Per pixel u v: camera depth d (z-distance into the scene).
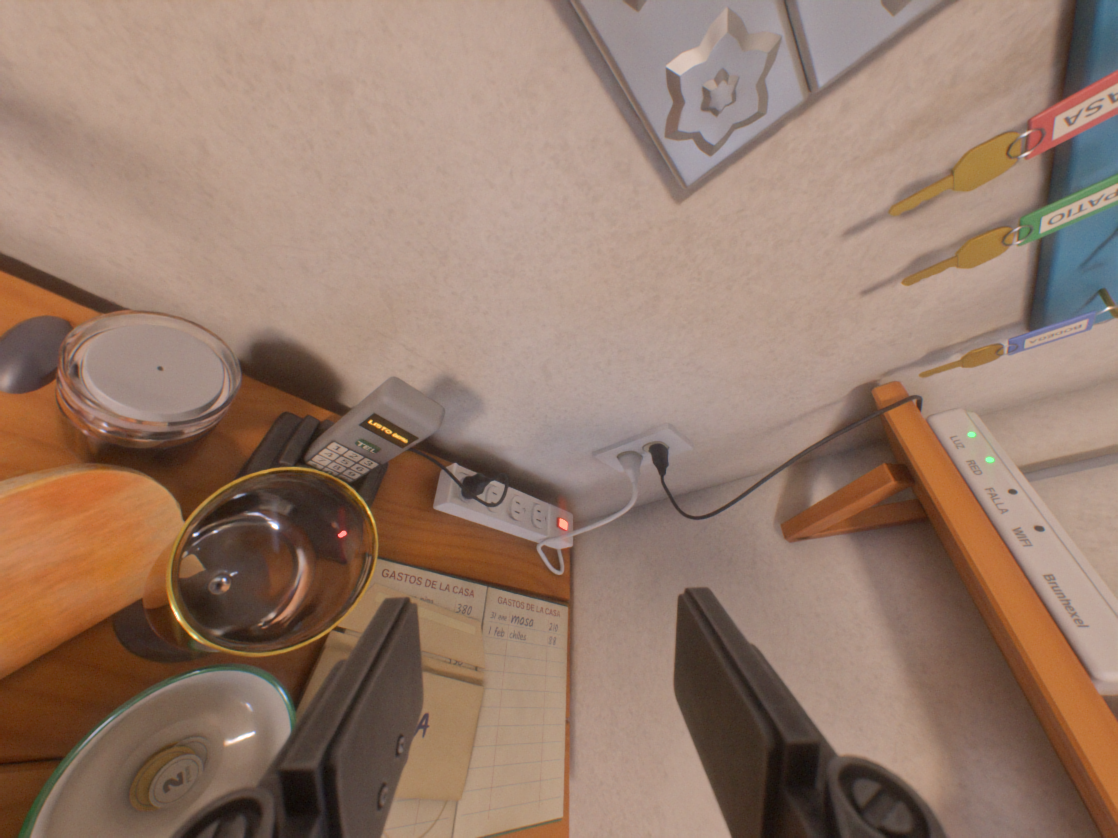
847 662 0.402
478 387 0.397
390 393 0.251
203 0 0.170
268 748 0.253
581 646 0.616
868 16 0.156
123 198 0.244
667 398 0.404
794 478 0.513
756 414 0.425
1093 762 0.202
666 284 0.287
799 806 0.055
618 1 0.154
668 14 0.156
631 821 0.468
